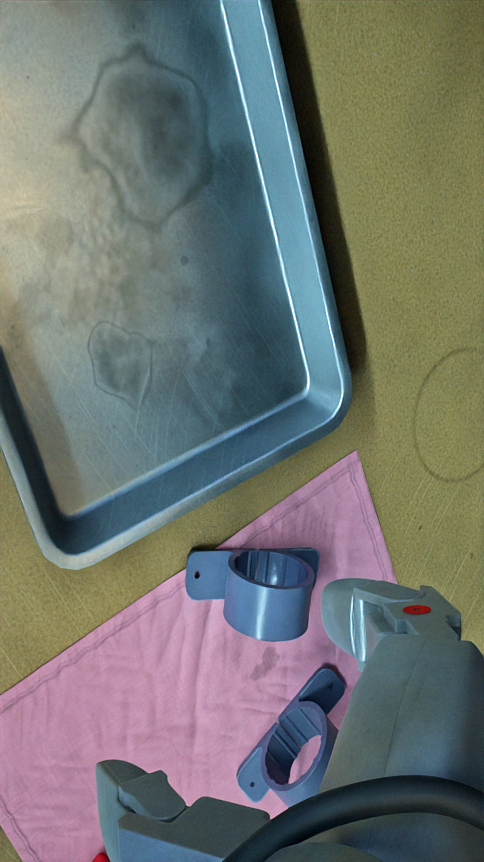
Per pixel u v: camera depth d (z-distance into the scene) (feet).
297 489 1.766
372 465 1.827
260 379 1.659
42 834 1.706
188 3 1.443
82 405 1.530
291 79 1.558
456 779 0.536
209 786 1.843
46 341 1.478
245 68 1.480
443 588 1.986
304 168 1.470
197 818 0.644
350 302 1.714
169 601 1.703
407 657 0.656
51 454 1.528
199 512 1.687
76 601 1.627
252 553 1.728
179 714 1.770
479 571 2.019
